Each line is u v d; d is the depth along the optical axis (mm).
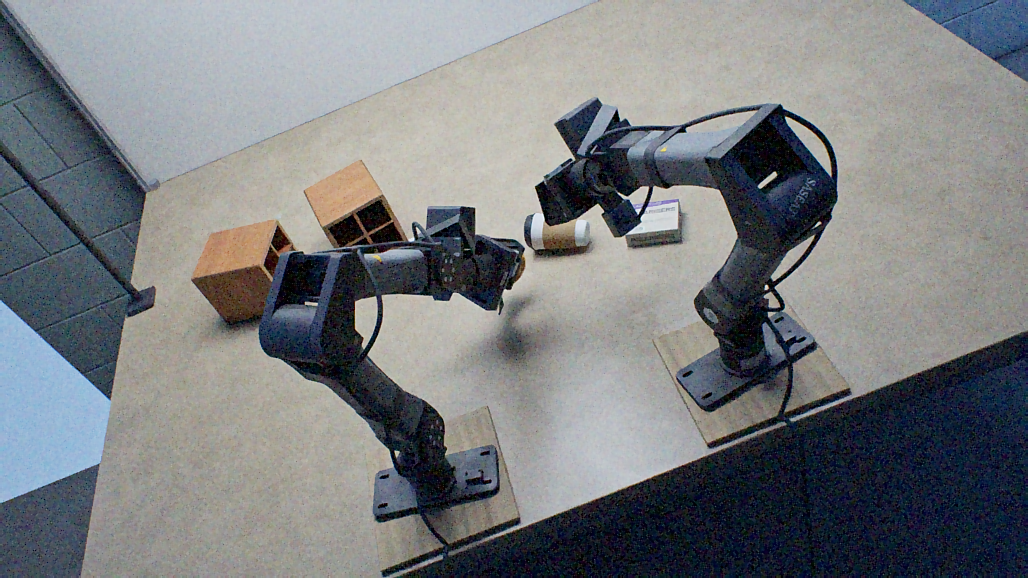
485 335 1358
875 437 1785
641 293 1316
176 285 1737
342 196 1536
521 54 1957
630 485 1089
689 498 1821
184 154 2035
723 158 813
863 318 1155
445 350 1363
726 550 1716
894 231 1244
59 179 2057
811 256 1260
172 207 1969
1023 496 1609
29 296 2258
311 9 1875
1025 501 1601
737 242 929
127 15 1792
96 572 1267
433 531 1072
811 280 1229
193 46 1868
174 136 1998
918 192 1282
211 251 1544
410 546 1117
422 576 1115
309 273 936
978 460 1683
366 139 1908
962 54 1472
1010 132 1309
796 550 1672
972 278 1145
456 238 1132
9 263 2178
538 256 1451
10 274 2200
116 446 1450
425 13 1943
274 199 1852
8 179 2026
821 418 1088
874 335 1130
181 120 1976
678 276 1316
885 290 1176
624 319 1289
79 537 2511
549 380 1252
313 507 1224
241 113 1999
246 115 2006
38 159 2010
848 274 1215
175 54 1871
